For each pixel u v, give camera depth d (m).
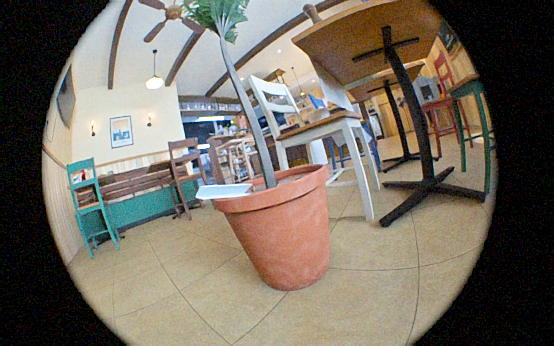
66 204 0.770
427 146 0.471
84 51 0.660
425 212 0.409
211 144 4.238
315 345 0.163
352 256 0.409
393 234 0.410
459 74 0.889
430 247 0.255
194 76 3.155
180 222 1.512
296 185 0.299
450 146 0.890
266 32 2.440
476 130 0.744
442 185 0.419
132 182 2.110
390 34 0.368
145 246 0.919
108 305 0.203
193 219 1.519
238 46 2.662
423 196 0.474
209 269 0.550
